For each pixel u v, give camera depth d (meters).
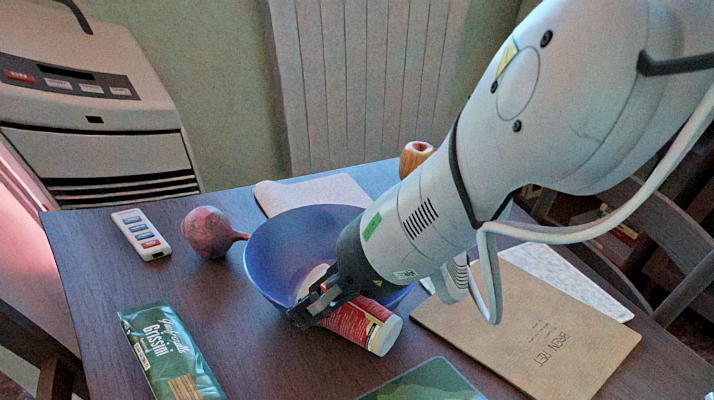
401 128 1.846
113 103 1.111
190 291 0.662
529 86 0.216
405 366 0.607
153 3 1.416
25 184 1.566
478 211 0.278
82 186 1.198
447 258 0.346
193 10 1.448
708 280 0.656
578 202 2.149
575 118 0.214
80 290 0.645
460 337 0.636
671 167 0.236
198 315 0.635
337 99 1.648
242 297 0.663
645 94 0.227
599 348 0.643
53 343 0.663
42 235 1.482
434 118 1.886
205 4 1.451
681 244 0.686
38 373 0.922
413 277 0.371
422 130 1.899
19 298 1.000
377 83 1.676
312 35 1.490
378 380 0.590
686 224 0.675
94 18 1.399
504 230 0.268
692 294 0.674
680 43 0.235
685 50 0.235
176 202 0.786
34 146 1.117
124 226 0.712
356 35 1.546
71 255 0.684
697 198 1.545
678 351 0.659
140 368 0.573
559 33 0.208
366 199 0.830
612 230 1.877
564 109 0.213
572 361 0.624
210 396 0.512
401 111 1.795
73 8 1.217
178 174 1.270
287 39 1.467
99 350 0.585
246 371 0.582
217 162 1.731
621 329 0.668
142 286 0.660
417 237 0.326
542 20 0.215
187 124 1.605
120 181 1.279
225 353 0.598
